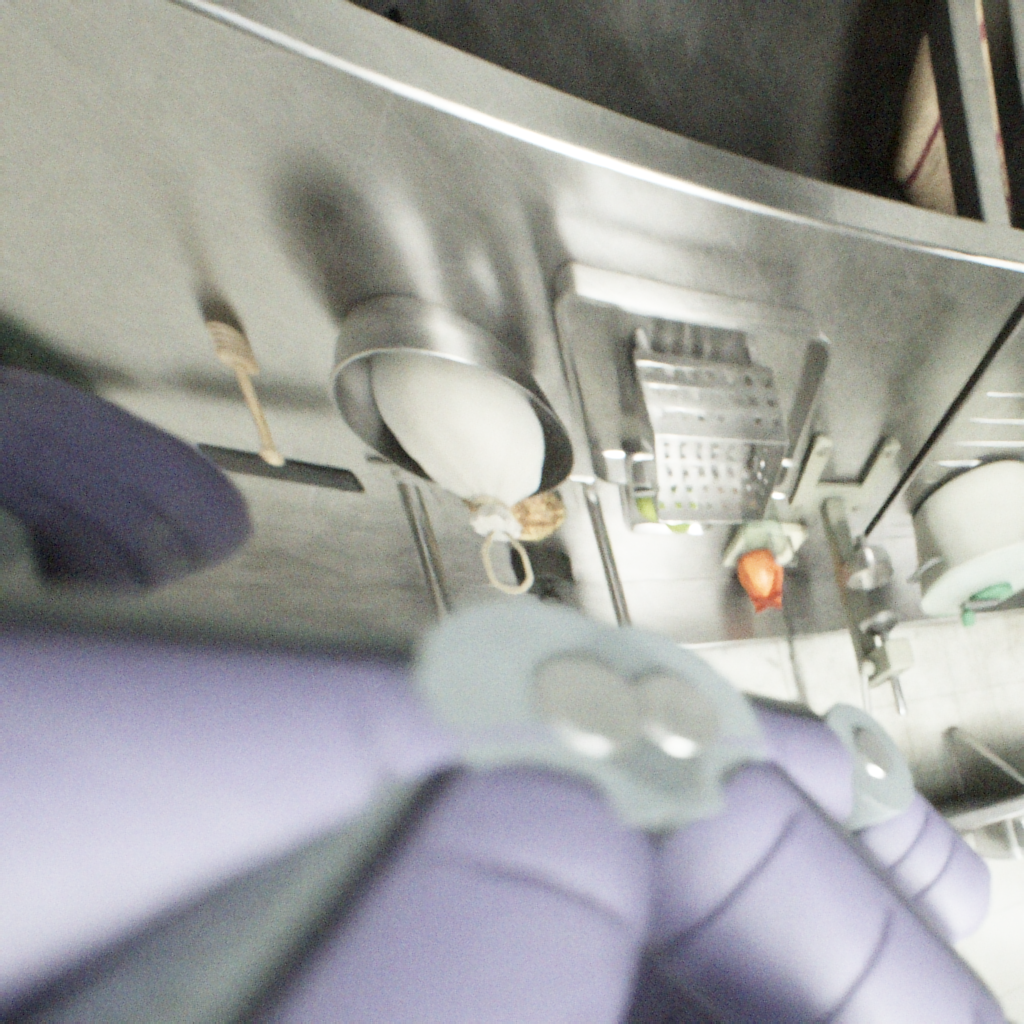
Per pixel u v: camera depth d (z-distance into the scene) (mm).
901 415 737
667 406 520
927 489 941
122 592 68
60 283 450
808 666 1165
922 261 539
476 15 590
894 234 514
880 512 1003
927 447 838
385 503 695
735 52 642
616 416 622
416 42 378
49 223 419
